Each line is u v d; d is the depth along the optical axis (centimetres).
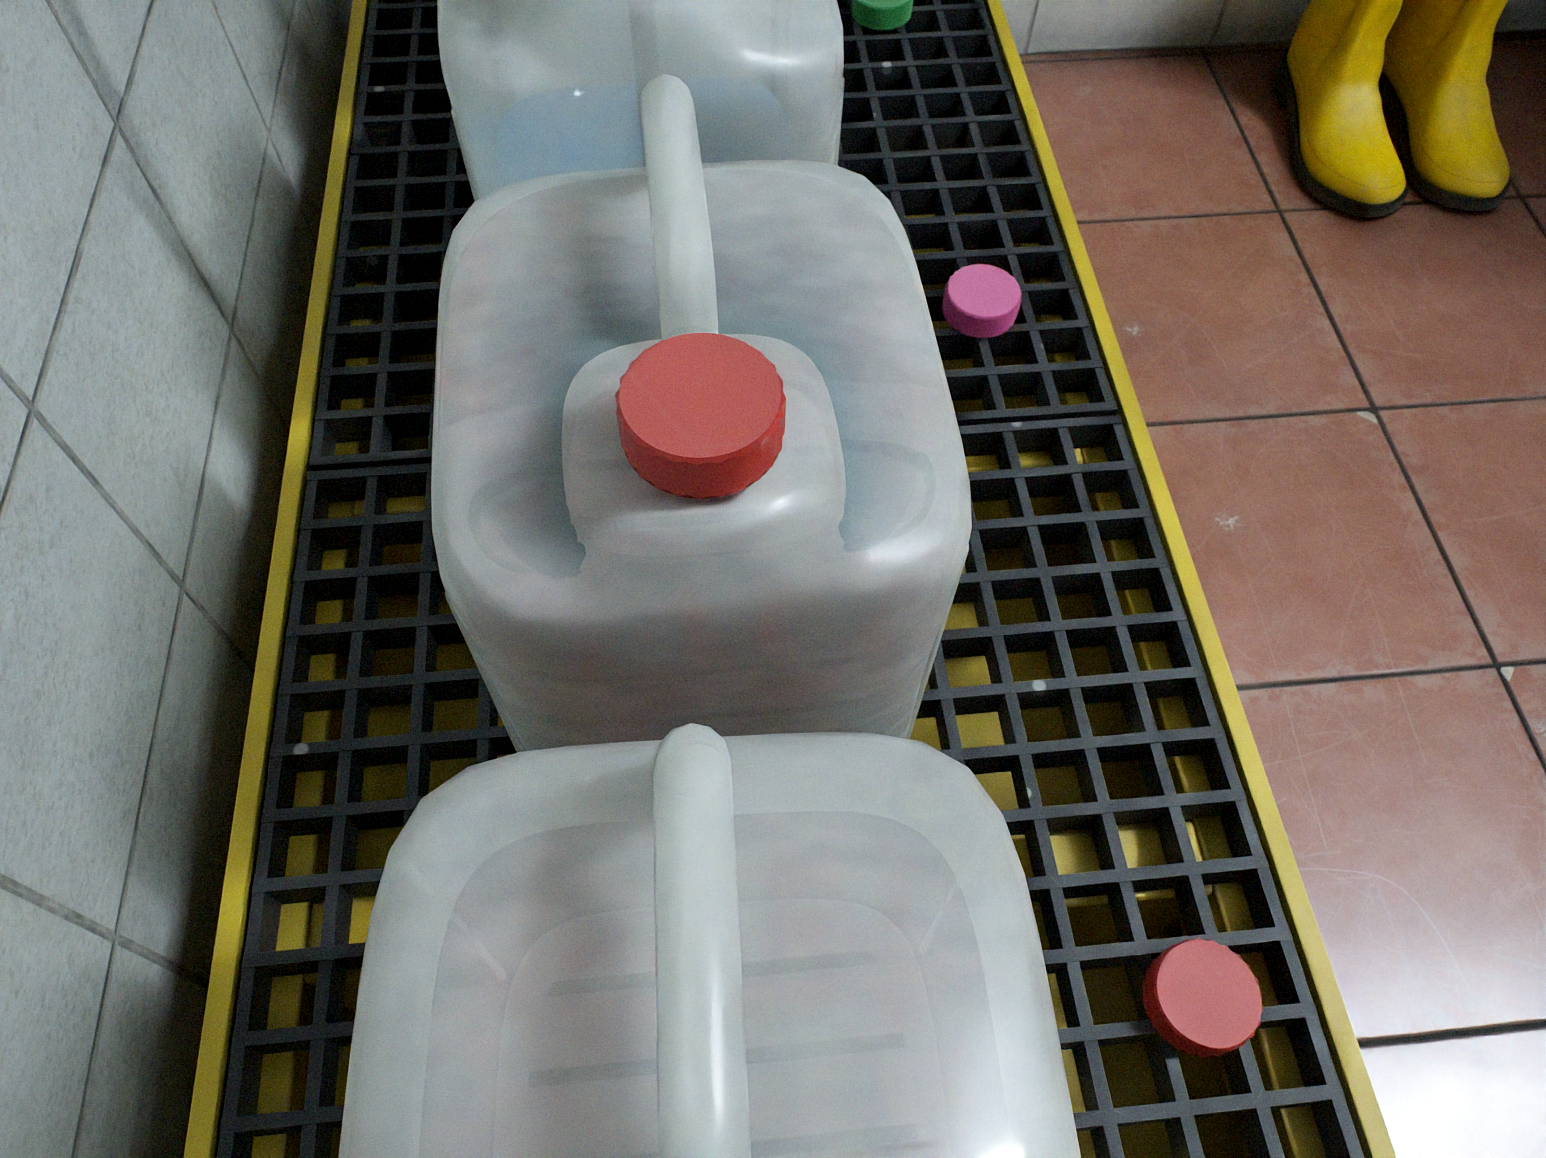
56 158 69.2
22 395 63.7
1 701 59.6
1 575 60.5
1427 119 134.3
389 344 94.2
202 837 81.7
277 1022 69.7
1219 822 77.3
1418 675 102.2
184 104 88.5
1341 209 131.7
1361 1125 65.0
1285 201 134.2
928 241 104.6
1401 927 90.6
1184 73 146.4
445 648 98.0
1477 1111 83.7
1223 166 137.2
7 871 59.0
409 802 73.9
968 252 100.8
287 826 74.1
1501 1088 84.6
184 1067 76.4
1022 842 76.4
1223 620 104.8
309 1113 64.4
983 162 107.1
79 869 65.7
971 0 121.8
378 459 88.0
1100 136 139.7
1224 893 74.8
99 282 73.2
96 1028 66.1
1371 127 132.0
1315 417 117.4
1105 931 81.9
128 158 78.5
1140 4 143.2
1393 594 106.5
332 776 79.7
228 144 96.9
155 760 75.7
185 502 83.2
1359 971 88.8
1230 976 66.8
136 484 76.0
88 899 66.4
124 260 76.8
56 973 62.6
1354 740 98.8
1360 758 98.0
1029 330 96.2
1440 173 132.0
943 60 114.8
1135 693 78.9
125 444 75.0
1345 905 91.4
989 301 94.5
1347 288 127.0
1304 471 113.8
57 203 68.9
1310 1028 67.7
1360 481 113.3
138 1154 69.7
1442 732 99.4
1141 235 130.8
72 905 64.7
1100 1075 66.2
